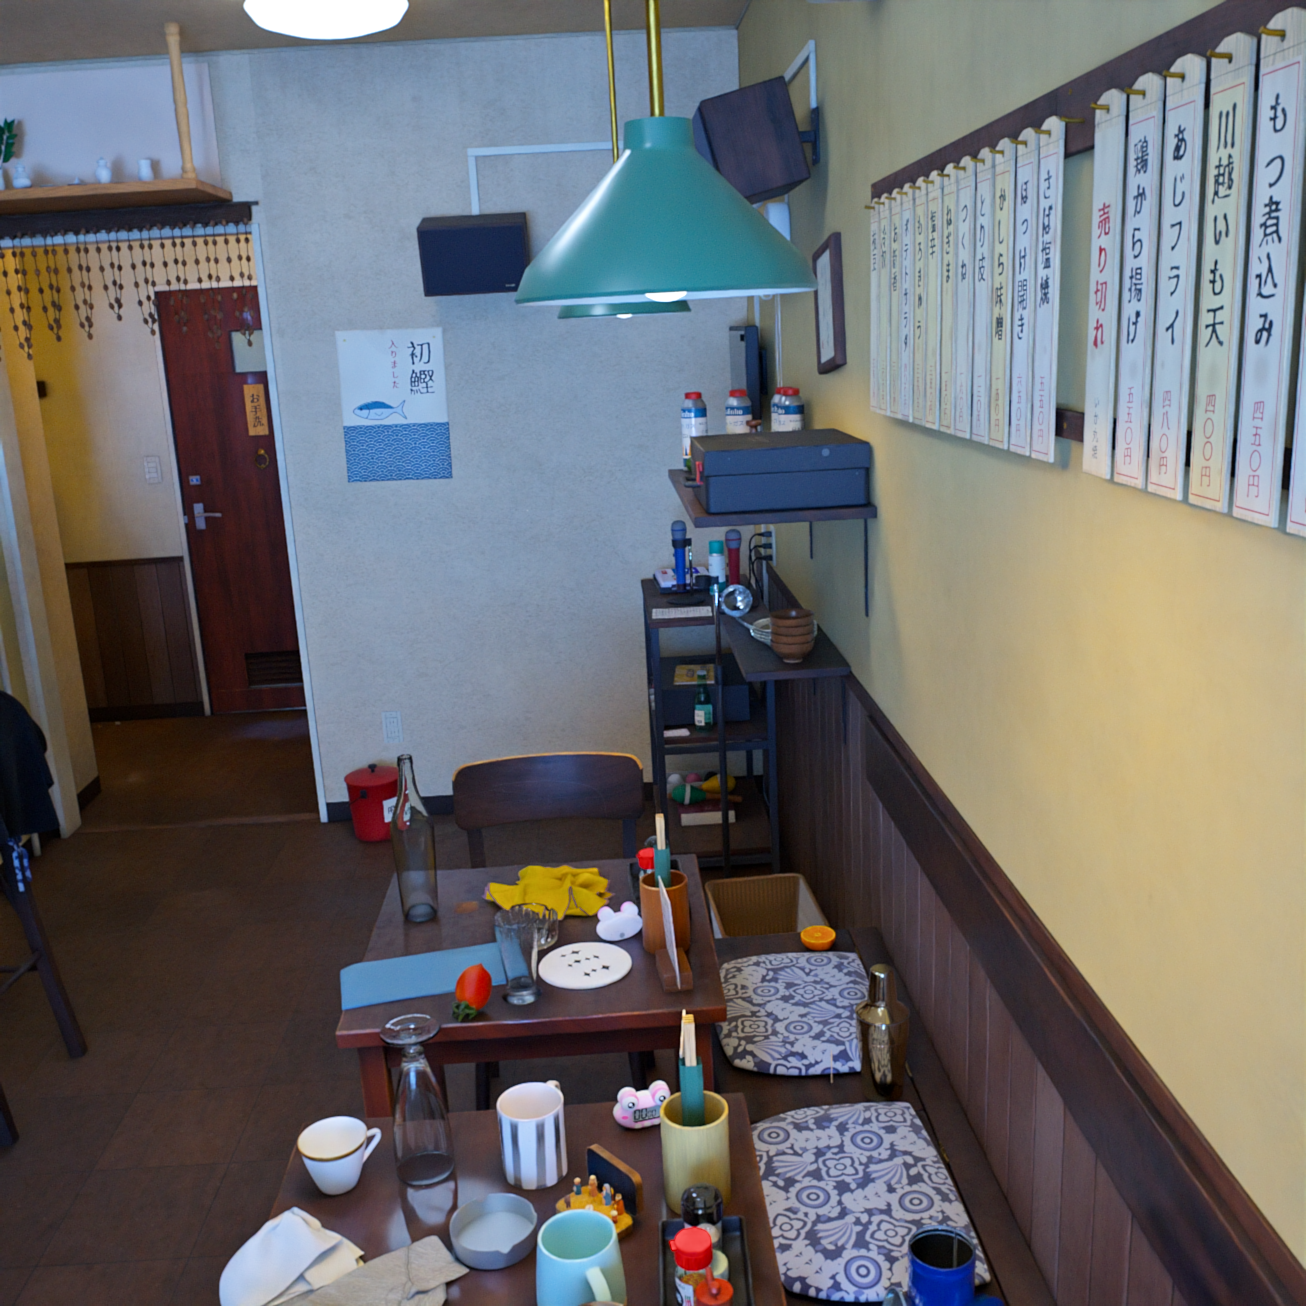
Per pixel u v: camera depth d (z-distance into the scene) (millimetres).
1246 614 1089
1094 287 1306
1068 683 1531
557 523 4572
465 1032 1971
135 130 4185
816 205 2993
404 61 4188
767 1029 2353
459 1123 1716
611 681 4719
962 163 1745
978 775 1941
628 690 4730
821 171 2902
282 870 4363
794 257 1099
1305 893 1018
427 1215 1536
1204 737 1182
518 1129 1555
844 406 2812
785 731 4127
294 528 4531
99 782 5226
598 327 4419
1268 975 1085
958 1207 1862
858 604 2794
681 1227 1464
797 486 2543
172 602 6128
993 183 1628
